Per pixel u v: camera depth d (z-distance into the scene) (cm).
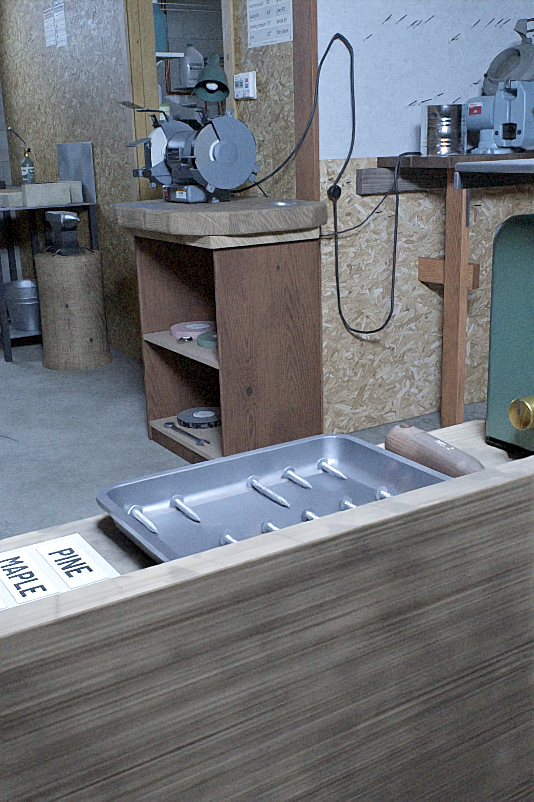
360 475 60.4
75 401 403.3
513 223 61.3
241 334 286.6
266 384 296.0
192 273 340.0
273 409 299.8
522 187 366.7
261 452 60.0
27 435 358.0
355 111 315.5
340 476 60.2
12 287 489.0
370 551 25.8
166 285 335.4
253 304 286.4
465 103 320.3
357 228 327.4
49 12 498.3
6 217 611.4
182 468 57.4
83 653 21.5
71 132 502.3
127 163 445.0
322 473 61.6
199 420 334.6
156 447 338.8
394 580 26.6
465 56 335.8
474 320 369.2
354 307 334.8
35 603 21.6
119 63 432.3
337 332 333.2
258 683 24.6
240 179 299.2
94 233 491.3
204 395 355.0
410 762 28.8
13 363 478.1
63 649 21.2
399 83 322.7
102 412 385.4
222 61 655.6
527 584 29.9
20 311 494.6
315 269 296.1
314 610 25.1
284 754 25.8
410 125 329.5
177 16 649.3
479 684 29.8
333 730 26.6
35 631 20.7
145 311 333.3
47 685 21.2
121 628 21.9
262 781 25.6
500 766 31.5
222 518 54.8
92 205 487.1
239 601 23.7
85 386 427.8
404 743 28.5
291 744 25.8
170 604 22.5
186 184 309.8
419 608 27.4
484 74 324.1
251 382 292.7
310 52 301.9
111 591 22.1
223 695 24.1
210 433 327.4
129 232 320.5
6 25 565.2
